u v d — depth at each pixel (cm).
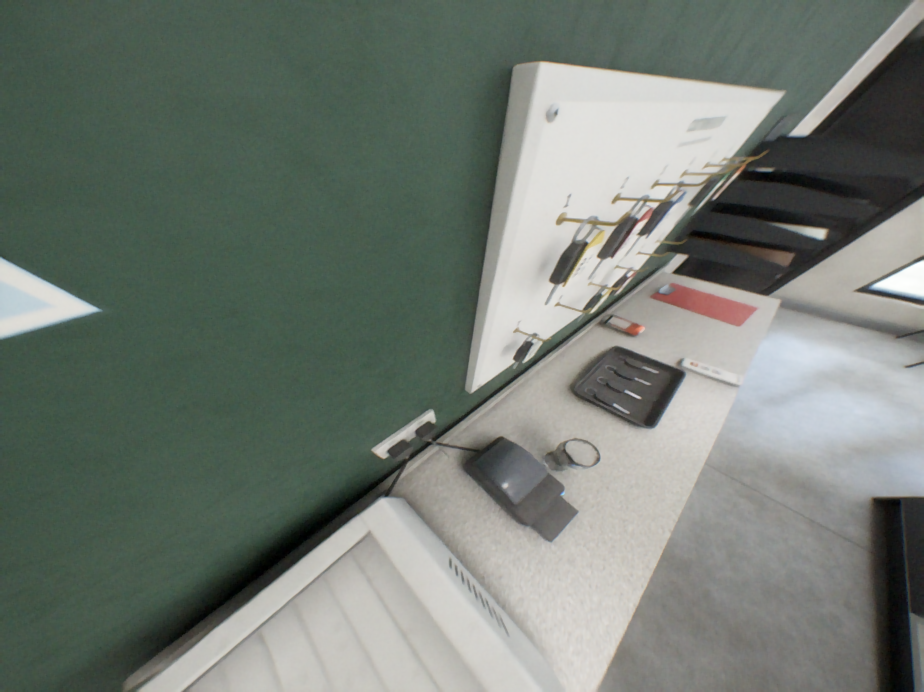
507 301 27.4
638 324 88.9
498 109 13.0
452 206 15.5
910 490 121.3
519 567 45.4
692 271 214.8
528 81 11.9
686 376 77.0
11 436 9.5
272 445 20.6
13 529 12.0
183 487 17.4
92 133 6.4
